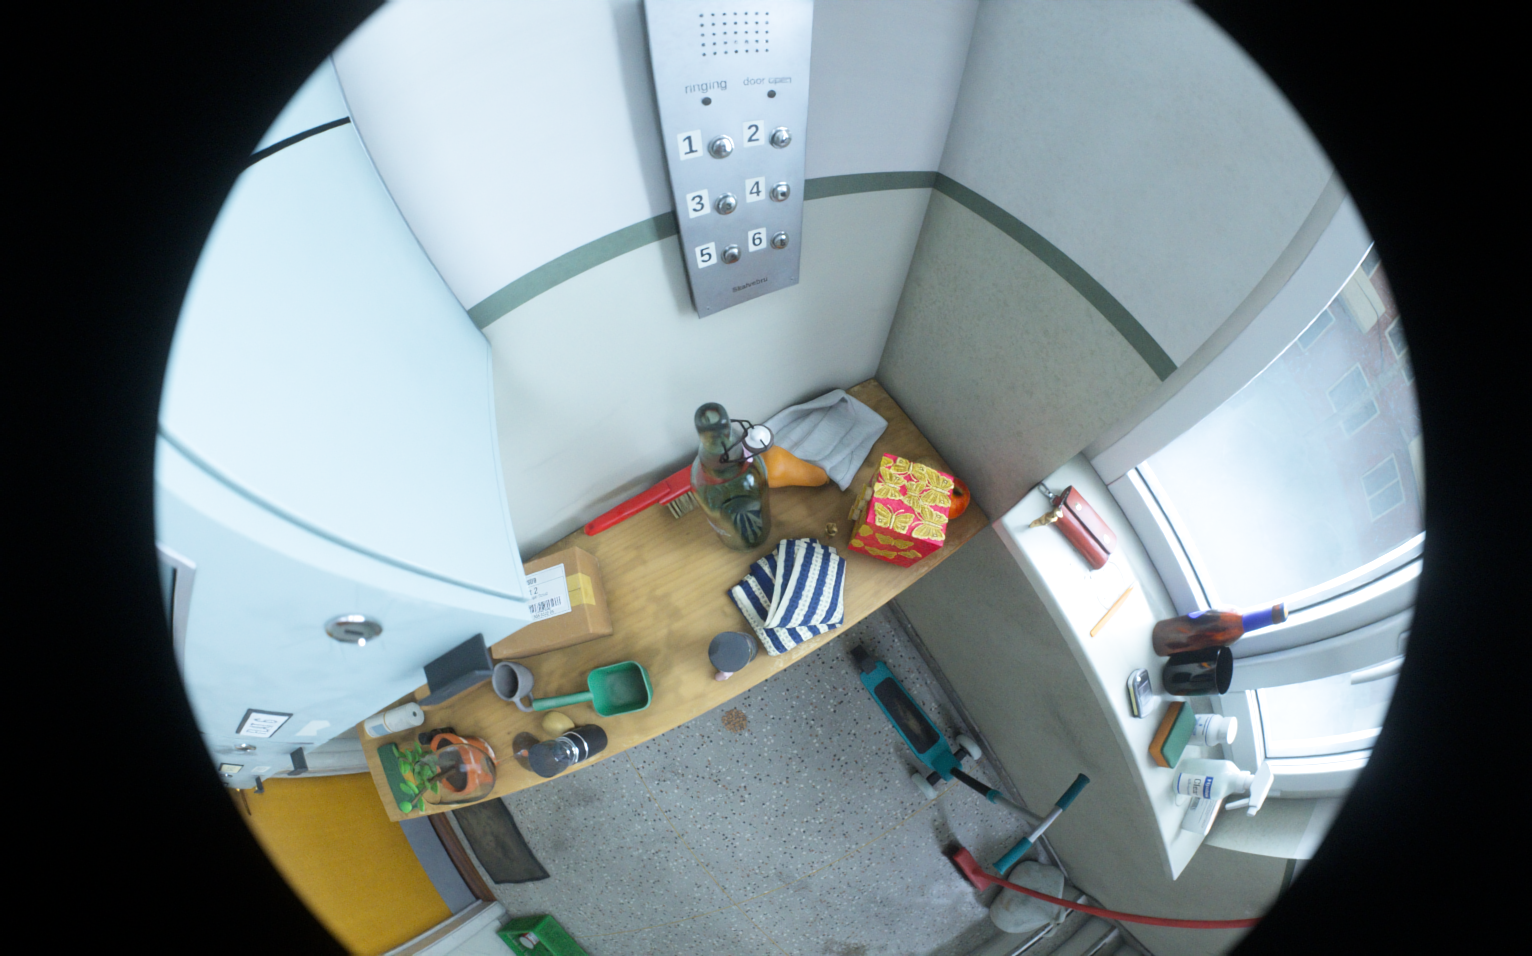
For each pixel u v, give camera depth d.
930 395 0.574
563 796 0.938
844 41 0.143
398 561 0.079
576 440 0.401
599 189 0.190
